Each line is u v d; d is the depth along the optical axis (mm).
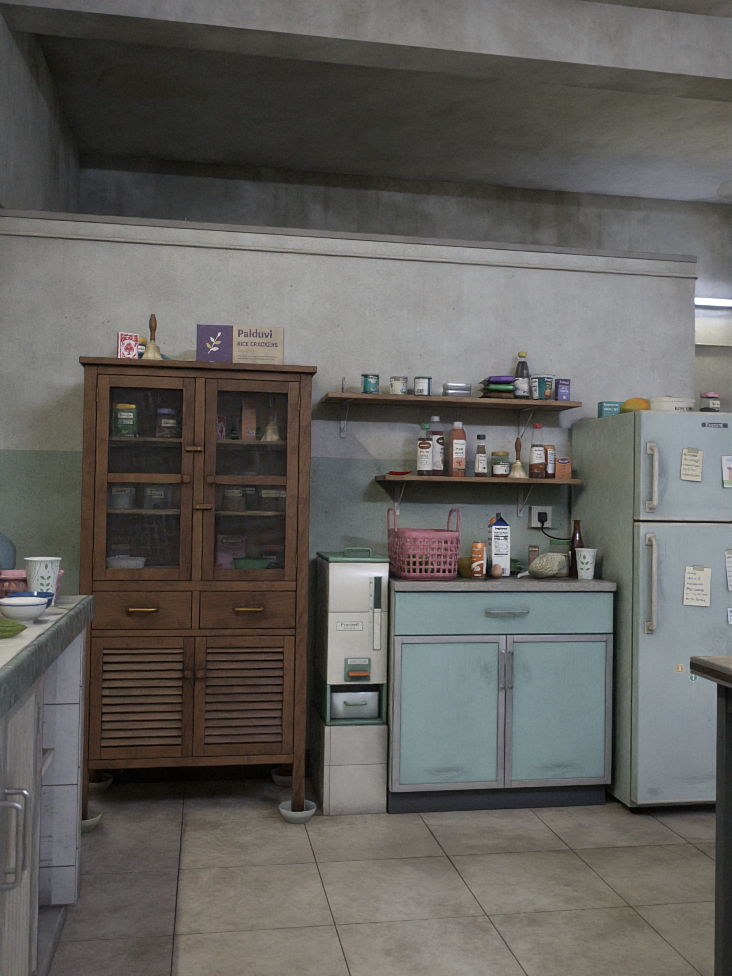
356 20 3870
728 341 6721
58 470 3400
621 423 3261
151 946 2188
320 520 3565
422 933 2277
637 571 3117
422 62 4057
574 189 6482
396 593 3102
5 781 1396
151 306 3469
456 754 3134
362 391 3447
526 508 3710
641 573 3101
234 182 6121
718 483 3156
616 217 6587
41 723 1670
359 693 3195
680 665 3119
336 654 3144
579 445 3625
